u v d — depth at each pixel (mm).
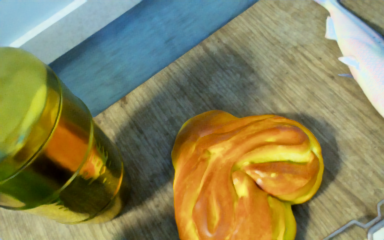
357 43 380
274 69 420
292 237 321
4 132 225
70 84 407
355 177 346
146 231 372
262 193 316
